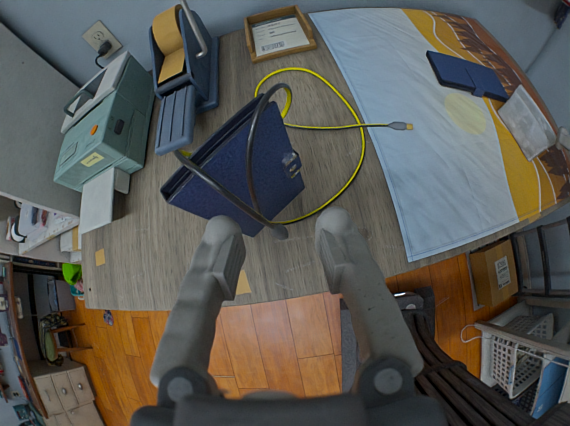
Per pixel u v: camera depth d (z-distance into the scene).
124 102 0.306
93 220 0.306
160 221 0.335
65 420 0.622
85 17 0.214
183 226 0.325
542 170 0.233
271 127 0.154
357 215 0.285
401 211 0.275
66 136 0.300
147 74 0.374
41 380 0.624
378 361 0.058
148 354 1.173
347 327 0.921
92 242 0.362
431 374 0.412
